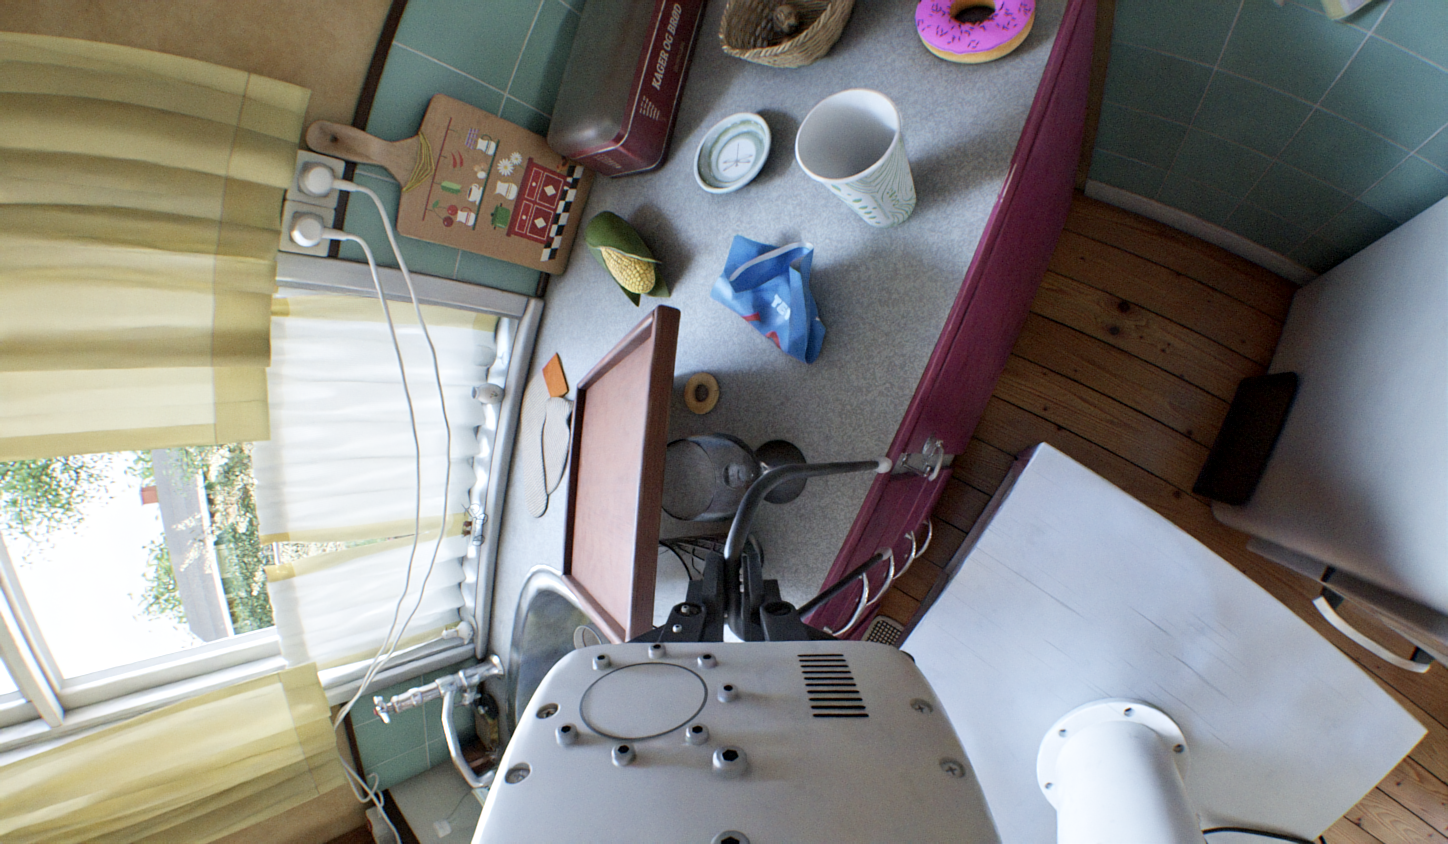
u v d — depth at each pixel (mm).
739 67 399
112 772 272
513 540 751
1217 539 770
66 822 218
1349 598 399
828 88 356
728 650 116
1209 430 753
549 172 490
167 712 351
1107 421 878
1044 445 304
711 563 180
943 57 284
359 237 368
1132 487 868
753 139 399
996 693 346
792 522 456
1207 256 683
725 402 478
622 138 413
